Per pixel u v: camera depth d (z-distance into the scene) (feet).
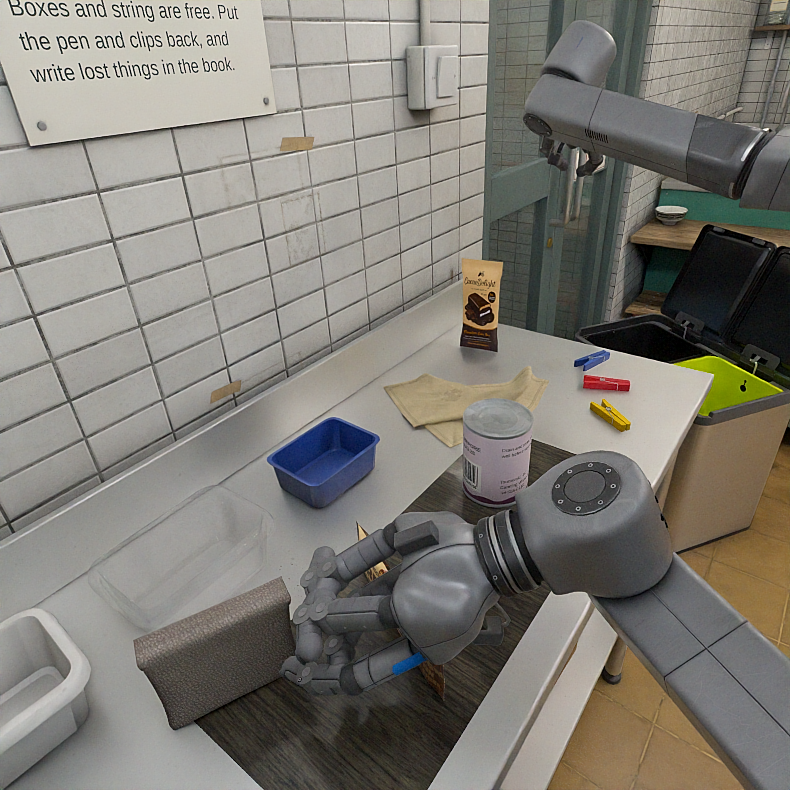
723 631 1.141
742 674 1.067
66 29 1.666
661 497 3.533
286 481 2.396
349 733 1.569
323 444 2.661
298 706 1.641
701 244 6.149
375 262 3.157
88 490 2.151
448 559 1.309
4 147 1.640
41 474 1.990
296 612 1.432
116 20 1.765
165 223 2.100
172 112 1.988
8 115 1.626
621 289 7.425
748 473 5.387
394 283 3.355
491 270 3.263
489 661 1.734
